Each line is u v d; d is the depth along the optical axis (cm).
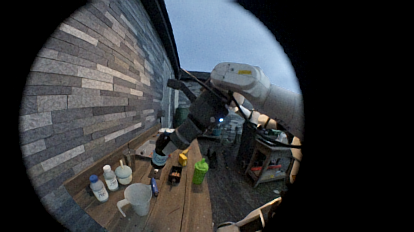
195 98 21.4
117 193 31.7
